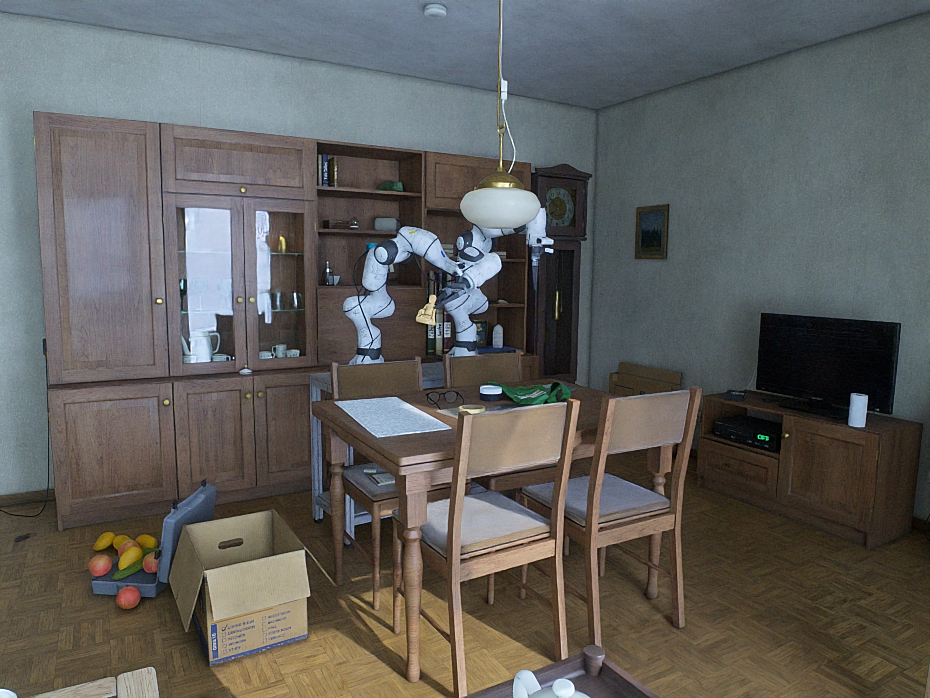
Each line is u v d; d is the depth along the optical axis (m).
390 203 4.156
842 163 3.333
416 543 1.877
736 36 3.331
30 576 2.533
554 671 0.851
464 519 2.072
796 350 3.323
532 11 3.067
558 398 2.591
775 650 2.095
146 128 3.079
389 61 3.845
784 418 3.194
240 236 3.362
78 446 2.966
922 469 3.067
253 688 1.885
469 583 2.557
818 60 3.408
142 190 3.107
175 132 3.146
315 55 3.739
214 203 3.278
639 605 2.392
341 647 2.106
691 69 3.906
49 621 2.211
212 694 1.852
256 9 3.059
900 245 3.105
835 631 2.204
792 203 3.597
